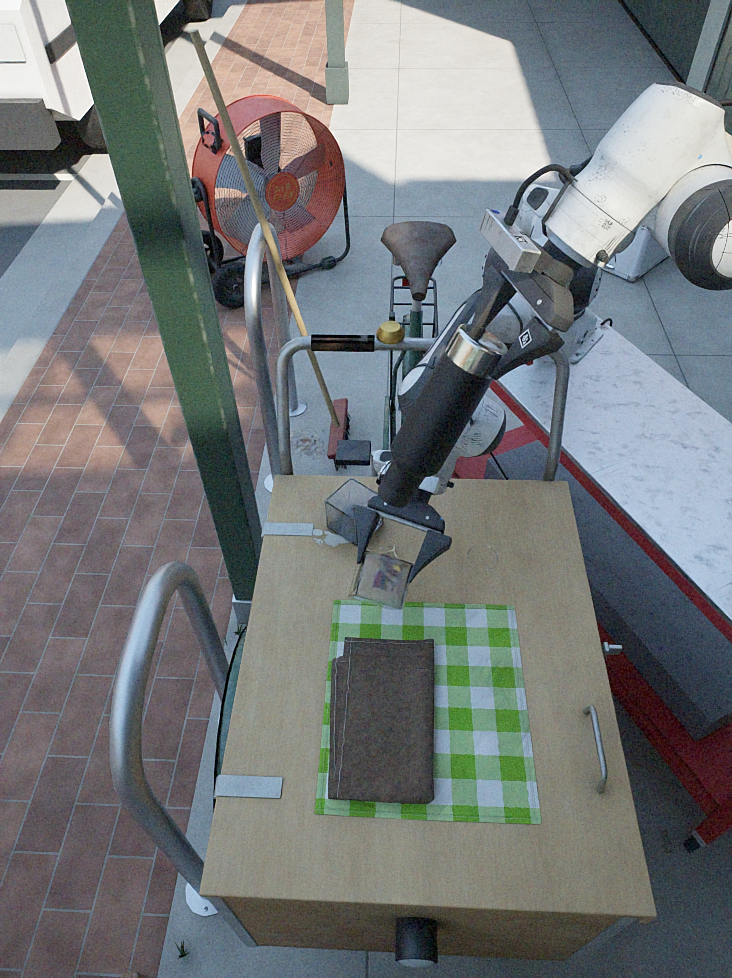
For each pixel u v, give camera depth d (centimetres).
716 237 63.4
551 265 75.9
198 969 148.1
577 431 155.9
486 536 130.3
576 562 125.9
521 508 134.7
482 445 107.5
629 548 181.5
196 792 172.7
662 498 142.2
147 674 107.7
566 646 114.5
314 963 148.4
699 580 128.5
